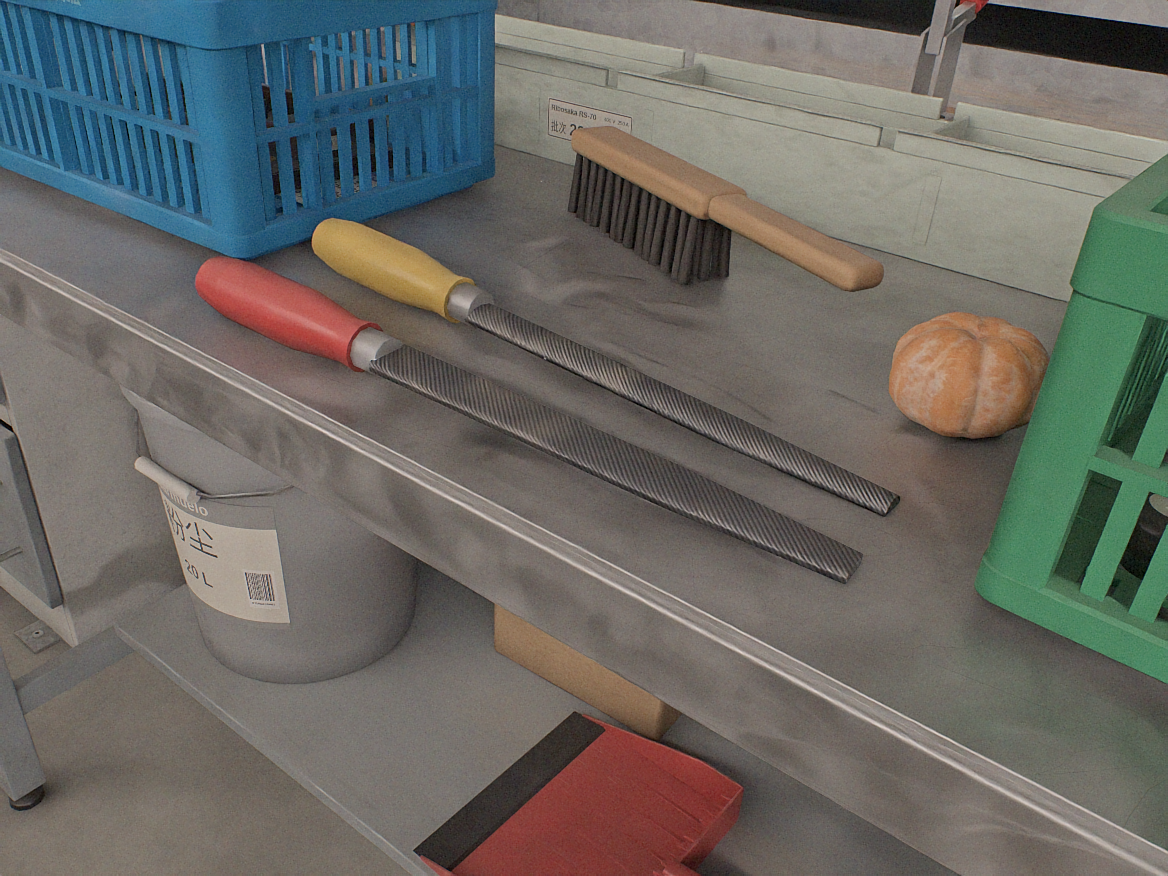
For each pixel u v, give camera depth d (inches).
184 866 45.52
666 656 12.10
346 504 15.27
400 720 43.30
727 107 23.26
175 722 52.64
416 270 17.84
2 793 48.34
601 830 38.90
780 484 14.03
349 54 25.58
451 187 23.43
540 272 20.24
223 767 50.33
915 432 15.48
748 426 14.78
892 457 14.81
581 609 12.76
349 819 39.38
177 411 17.54
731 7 34.32
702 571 12.28
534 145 27.24
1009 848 10.04
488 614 49.40
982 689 10.80
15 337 46.97
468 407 14.61
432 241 21.42
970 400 14.41
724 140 23.64
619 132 22.42
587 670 43.62
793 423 15.53
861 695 10.66
